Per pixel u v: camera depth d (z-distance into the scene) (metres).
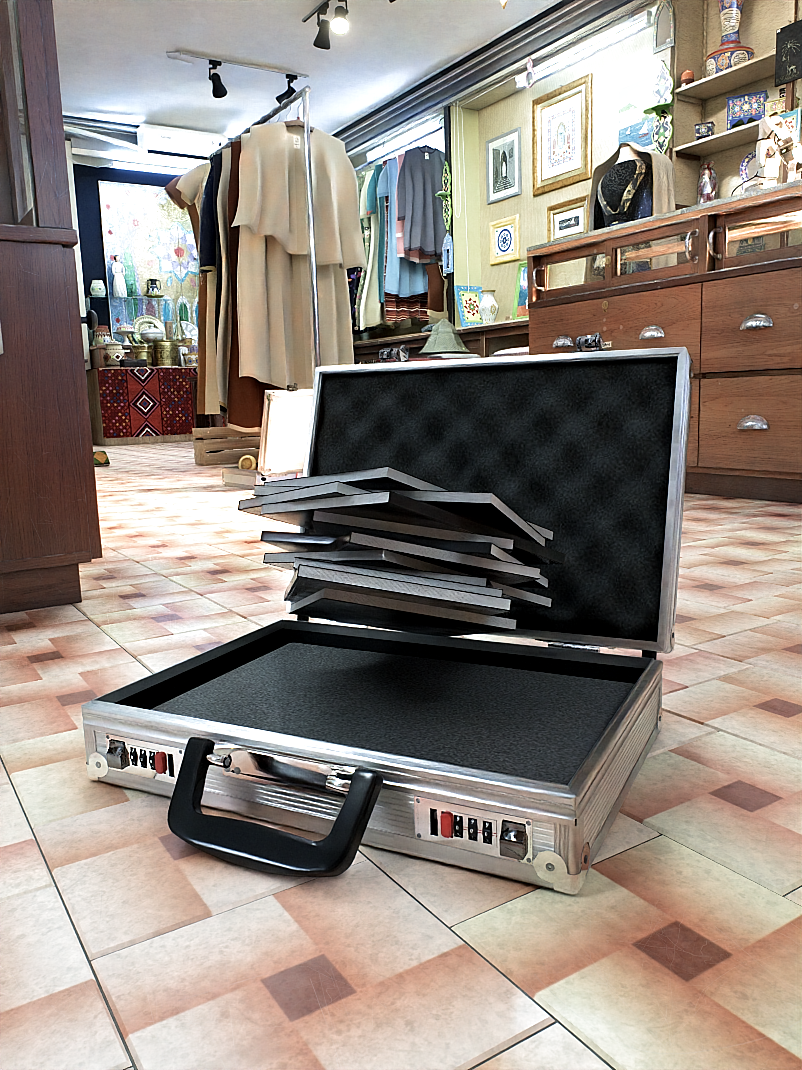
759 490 2.488
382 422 1.028
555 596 0.908
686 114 5.211
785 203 2.314
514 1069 0.425
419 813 0.611
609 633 0.880
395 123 7.721
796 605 1.295
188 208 4.370
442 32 6.056
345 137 8.288
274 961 0.514
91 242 8.095
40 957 0.525
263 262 3.846
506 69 6.272
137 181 8.252
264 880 0.600
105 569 1.770
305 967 0.507
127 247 8.253
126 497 3.155
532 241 6.720
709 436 2.565
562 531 0.916
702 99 5.252
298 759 0.645
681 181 5.257
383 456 1.024
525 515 0.933
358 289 7.824
